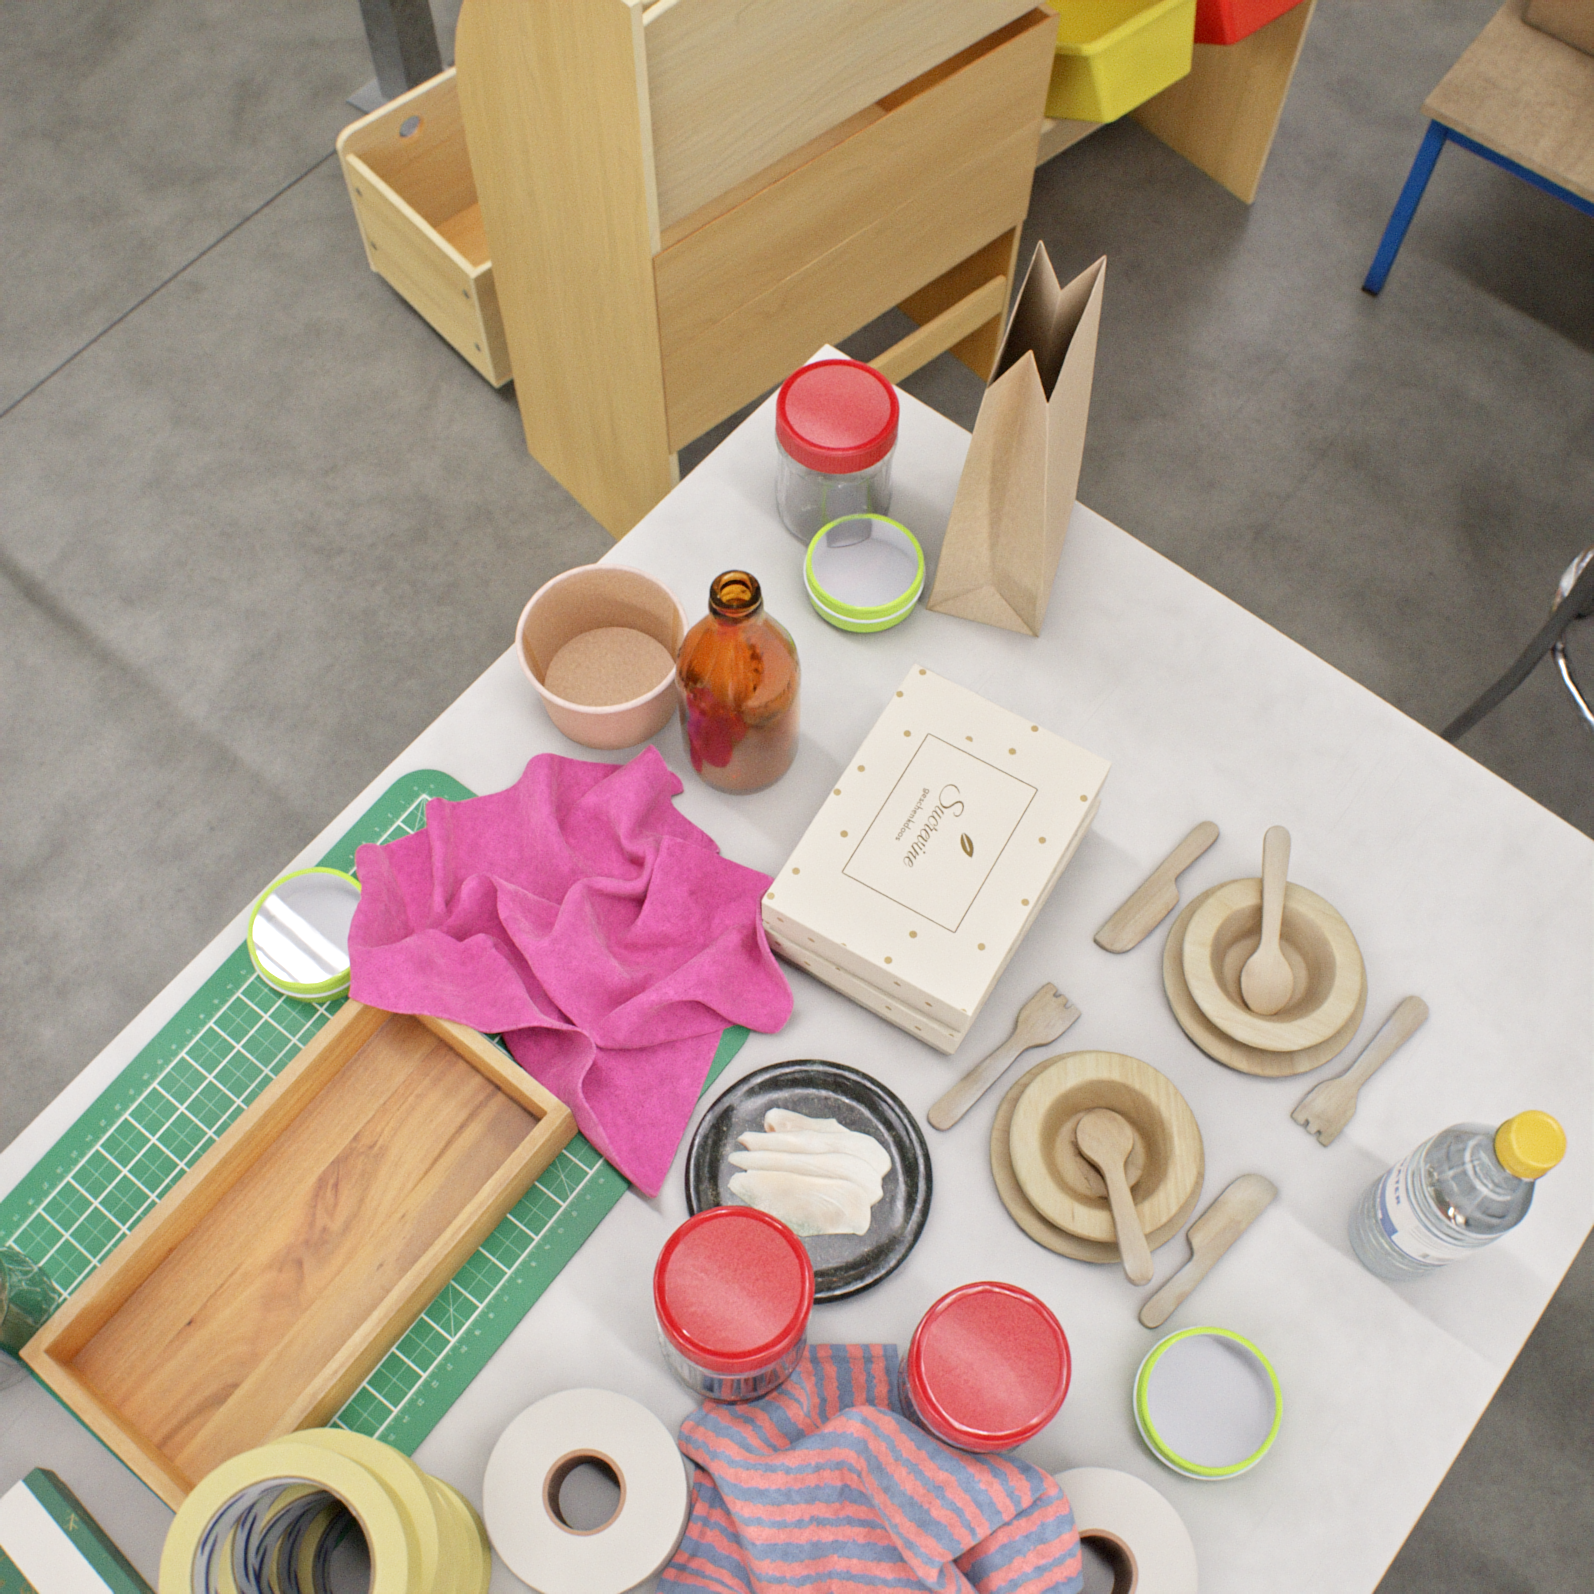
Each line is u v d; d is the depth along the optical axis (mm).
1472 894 1101
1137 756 1144
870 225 1777
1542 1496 1659
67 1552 882
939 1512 864
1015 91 1777
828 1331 978
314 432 2231
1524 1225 1006
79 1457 941
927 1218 996
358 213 2205
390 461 2210
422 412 2245
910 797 1028
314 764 2014
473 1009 1014
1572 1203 1011
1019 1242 1001
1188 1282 984
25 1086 1838
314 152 2462
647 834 1096
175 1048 1046
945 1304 874
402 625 2099
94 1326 952
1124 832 1119
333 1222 989
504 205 1764
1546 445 2241
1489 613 2121
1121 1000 1068
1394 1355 972
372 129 2113
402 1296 931
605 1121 1027
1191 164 2462
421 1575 721
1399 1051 1054
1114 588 1202
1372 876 1106
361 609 2109
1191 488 2200
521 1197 1003
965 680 1168
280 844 1968
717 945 1053
